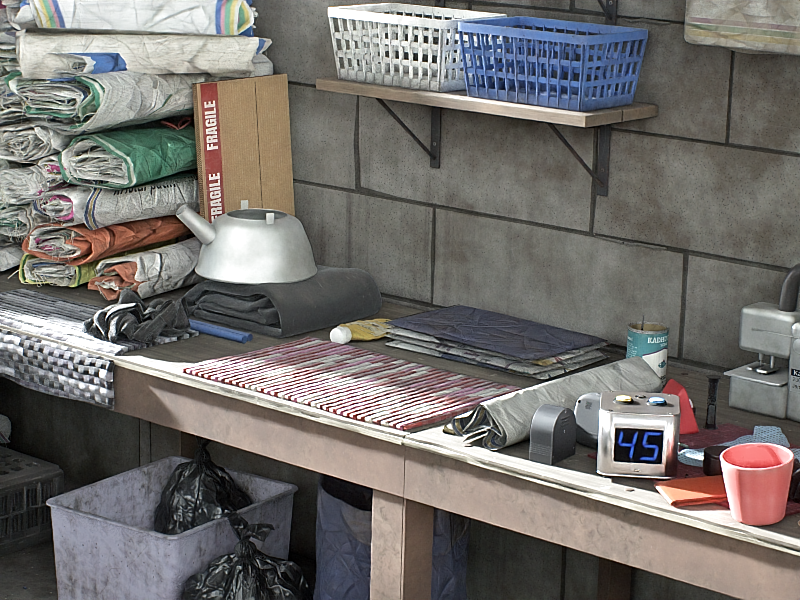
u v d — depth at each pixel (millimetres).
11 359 4088
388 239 4392
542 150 4091
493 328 3985
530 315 4175
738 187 3809
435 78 4151
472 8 4150
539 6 4042
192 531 4093
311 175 4511
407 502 3494
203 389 3754
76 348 3970
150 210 4366
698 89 3834
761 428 3485
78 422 5162
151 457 5003
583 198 4044
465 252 4260
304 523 4691
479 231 4228
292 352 3936
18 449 5334
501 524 3353
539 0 4039
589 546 3242
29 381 4066
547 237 4117
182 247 4440
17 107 4312
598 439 3249
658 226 3938
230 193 4347
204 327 4086
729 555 3072
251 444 3707
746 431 3520
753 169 3782
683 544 3124
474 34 4157
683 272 3920
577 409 3420
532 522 3310
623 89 3893
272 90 4420
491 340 3893
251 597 3936
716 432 3509
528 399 3445
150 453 5006
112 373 3905
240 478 4461
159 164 4226
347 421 3530
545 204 4107
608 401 3276
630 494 3187
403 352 3991
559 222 4091
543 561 4252
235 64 4225
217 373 3775
